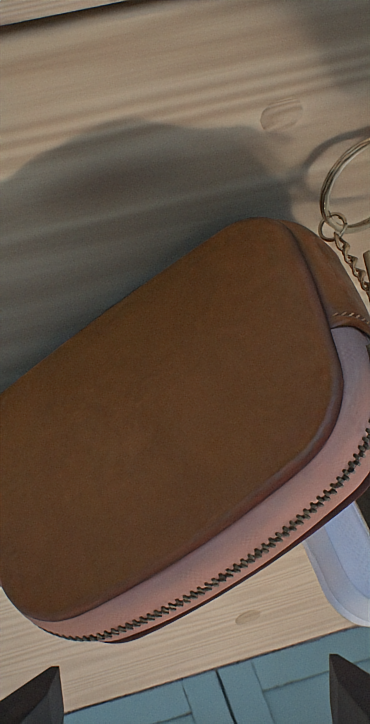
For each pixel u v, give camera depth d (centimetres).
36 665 49.5
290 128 32.1
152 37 28.7
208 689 200.9
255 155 32.4
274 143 32.3
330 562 41.1
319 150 33.0
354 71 31.3
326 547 41.4
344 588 40.6
